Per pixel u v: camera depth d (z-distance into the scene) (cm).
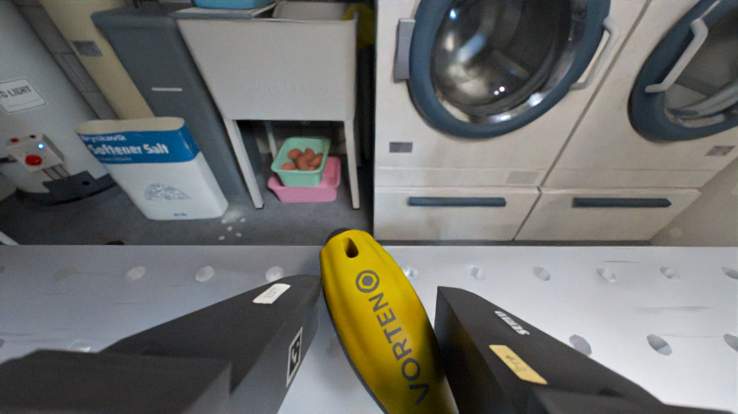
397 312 9.6
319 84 96.6
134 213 138.9
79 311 16.7
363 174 169.0
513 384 5.5
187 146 111.4
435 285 18.7
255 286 18.3
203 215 135.0
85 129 107.2
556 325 16.8
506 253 20.9
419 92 76.0
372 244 12.1
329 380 14.3
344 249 12.6
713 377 14.9
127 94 118.0
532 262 20.3
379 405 9.0
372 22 100.1
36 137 116.6
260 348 6.0
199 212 133.4
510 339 7.4
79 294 17.6
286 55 89.4
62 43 137.3
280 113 104.6
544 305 17.8
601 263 20.4
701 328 16.9
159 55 100.1
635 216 117.9
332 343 16.6
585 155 97.4
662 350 16.4
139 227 131.8
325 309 17.2
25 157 114.7
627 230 124.6
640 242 132.3
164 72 104.3
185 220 136.0
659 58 72.1
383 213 113.7
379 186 107.2
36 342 15.4
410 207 111.5
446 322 9.8
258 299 8.6
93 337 15.6
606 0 62.0
